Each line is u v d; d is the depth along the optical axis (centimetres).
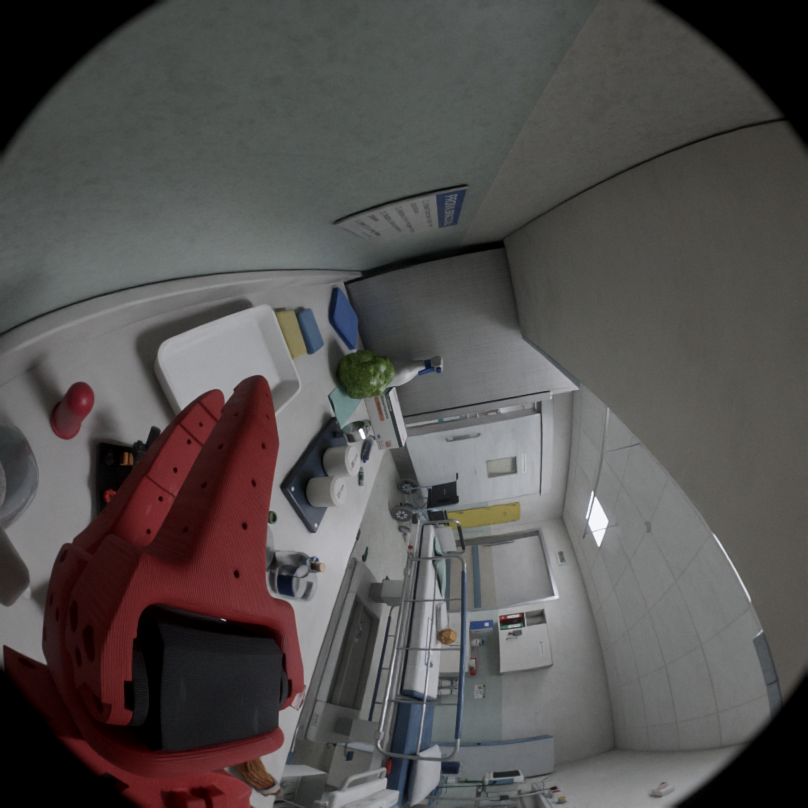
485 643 280.6
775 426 6.6
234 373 36.2
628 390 29.2
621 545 208.7
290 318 49.8
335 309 72.6
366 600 168.0
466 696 214.3
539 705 171.8
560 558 362.2
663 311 18.6
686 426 18.0
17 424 5.9
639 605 152.0
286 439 46.9
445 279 84.4
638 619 146.6
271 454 6.1
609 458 242.1
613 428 227.8
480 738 152.7
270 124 6.8
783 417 5.7
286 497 43.4
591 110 6.8
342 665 120.9
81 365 13.3
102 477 14.0
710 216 7.9
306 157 11.0
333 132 9.2
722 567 66.3
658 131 6.1
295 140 8.9
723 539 11.1
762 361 7.4
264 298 45.1
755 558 6.5
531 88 6.1
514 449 374.1
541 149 13.6
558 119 8.8
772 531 5.5
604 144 10.7
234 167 8.9
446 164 16.6
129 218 7.2
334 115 7.7
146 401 21.4
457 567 595.6
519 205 33.1
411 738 65.8
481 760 106.7
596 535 277.0
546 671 212.4
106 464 14.7
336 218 25.0
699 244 10.5
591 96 5.5
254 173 10.5
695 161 6.1
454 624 279.8
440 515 344.5
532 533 436.9
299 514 44.9
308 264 45.6
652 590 137.7
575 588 306.9
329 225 26.7
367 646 157.8
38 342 6.4
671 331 18.2
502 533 452.6
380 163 14.6
